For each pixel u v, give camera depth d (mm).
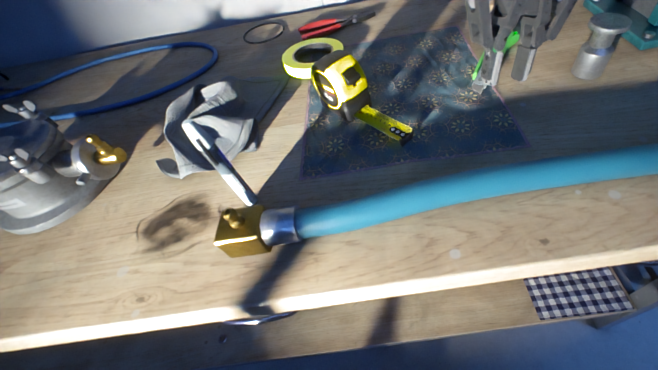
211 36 738
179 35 768
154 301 327
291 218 320
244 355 893
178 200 415
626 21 401
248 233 316
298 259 336
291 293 313
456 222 338
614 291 868
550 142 392
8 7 721
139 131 529
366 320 908
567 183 328
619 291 866
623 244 299
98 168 413
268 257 342
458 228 333
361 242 338
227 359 892
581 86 450
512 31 571
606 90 438
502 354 1025
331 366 1070
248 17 791
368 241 338
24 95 674
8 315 340
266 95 542
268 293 316
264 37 696
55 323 327
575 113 418
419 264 314
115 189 445
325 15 726
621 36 515
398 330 880
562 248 305
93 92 640
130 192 437
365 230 347
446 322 876
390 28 642
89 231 401
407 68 539
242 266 339
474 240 322
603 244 302
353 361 1070
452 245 322
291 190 399
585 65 445
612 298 857
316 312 942
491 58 332
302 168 420
